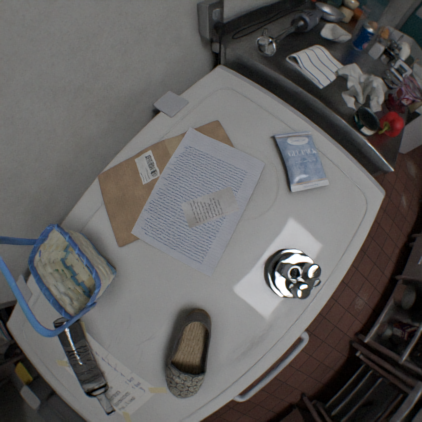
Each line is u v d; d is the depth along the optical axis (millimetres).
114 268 405
